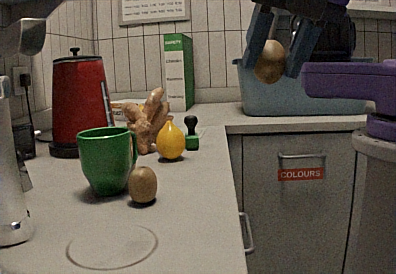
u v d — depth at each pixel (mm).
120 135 456
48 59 1103
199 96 1585
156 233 366
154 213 418
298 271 1113
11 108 874
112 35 1555
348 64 422
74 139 700
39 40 247
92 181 465
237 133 1009
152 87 1601
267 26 325
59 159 696
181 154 695
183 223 388
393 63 373
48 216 411
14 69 872
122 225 387
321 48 449
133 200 462
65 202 459
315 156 977
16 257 308
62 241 347
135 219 402
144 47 1561
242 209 1089
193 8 1507
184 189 497
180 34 1258
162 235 361
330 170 1025
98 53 1578
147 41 1553
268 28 326
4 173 321
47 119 1074
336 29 433
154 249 331
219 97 1581
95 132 511
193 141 714
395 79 367
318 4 273
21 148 691
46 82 1093
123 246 338
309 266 1107
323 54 451
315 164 1023
